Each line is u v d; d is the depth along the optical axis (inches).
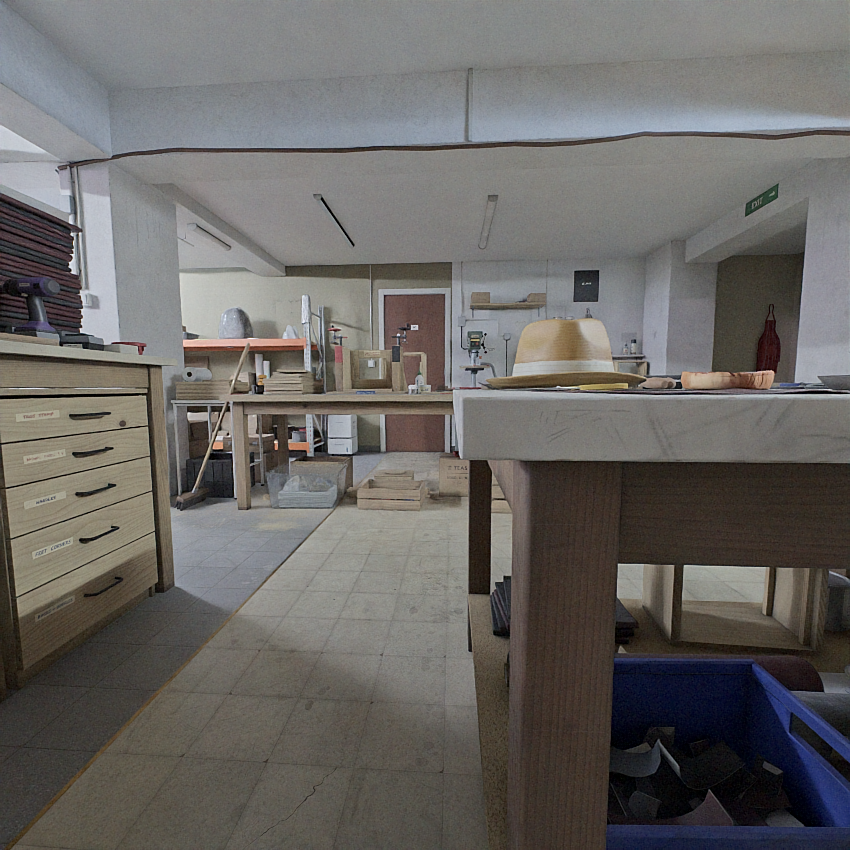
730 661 26.88
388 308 211.64
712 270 177.40
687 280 178.46
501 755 29.06
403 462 188.44
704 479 12.20
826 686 35.56
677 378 46.30
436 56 92.62
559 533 12.25
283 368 218.15
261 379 118.68
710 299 178.52
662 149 101.26
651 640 42.22
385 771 36.51
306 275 212.87
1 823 32.14
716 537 12.33
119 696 45.49
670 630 41.28
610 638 12.44
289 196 135.95
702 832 16.53
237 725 41.55
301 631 57.64
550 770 12.96
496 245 183.47
